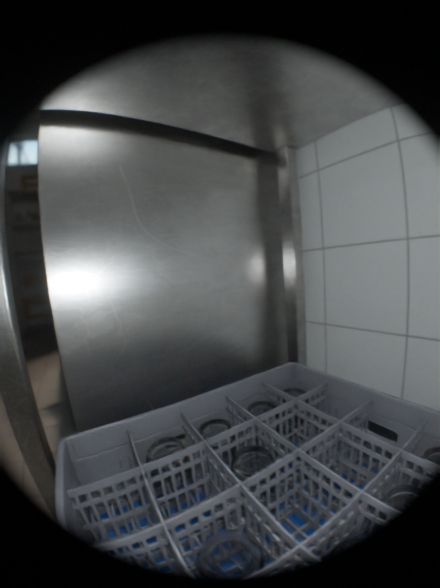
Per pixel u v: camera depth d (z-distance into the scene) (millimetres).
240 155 602
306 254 647
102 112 386
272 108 428
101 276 445
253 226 641
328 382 483
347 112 436
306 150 591
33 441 325
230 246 604
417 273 431
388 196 452
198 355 574
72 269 416
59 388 1223
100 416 457
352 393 436
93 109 372
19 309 2822
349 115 446
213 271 581
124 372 480
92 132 410
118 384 474
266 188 658
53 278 399
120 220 456
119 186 449
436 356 417
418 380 450
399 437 361
